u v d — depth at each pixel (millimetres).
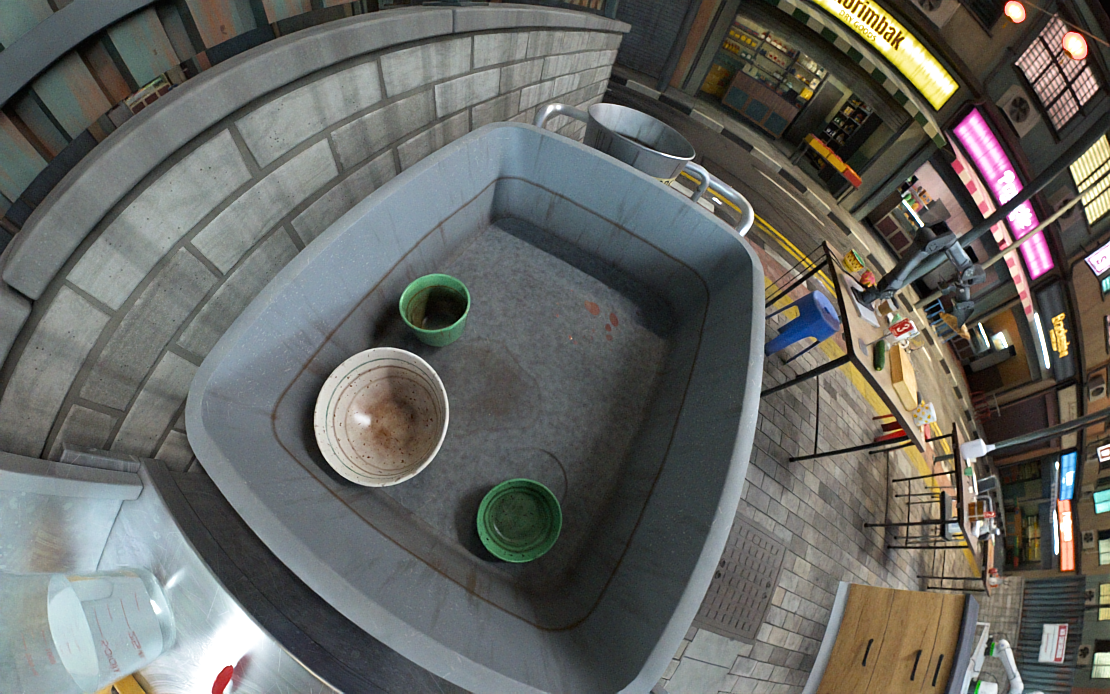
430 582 157
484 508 230
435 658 102
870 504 1058
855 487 1106
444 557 202
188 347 249
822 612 801
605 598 168
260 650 147
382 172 394
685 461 191
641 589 147
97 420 150
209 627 143
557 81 619
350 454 224
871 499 1074
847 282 648
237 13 112
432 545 211
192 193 171
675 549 147
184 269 204
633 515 207
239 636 148
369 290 251
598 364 306
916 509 1029
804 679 637
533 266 349
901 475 1155
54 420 99
